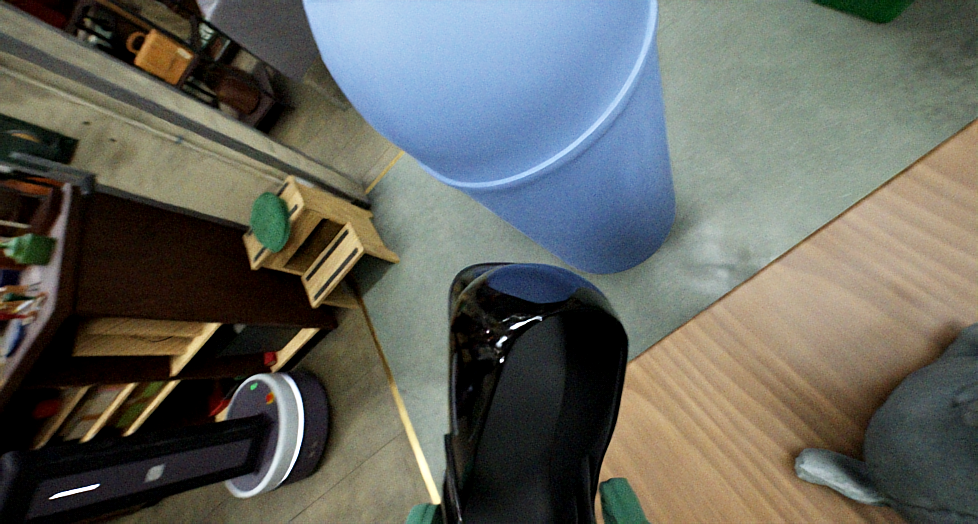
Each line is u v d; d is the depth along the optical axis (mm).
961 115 836
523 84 365
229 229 1648
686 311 1026
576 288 98
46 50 938
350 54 369
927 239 282
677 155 1137
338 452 1574
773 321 318
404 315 1562
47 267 1099
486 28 322
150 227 1356
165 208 1346
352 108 2147
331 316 1776
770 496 293
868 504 246
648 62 466
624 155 568
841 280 302
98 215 1238
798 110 1001
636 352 1067
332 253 1540
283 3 1662
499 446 163
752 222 995
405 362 1499
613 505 113
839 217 312
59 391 1374
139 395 1510
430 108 383
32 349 1010
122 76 1089
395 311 1594
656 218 897
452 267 1489
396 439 1433
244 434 1377
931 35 895
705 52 1167
